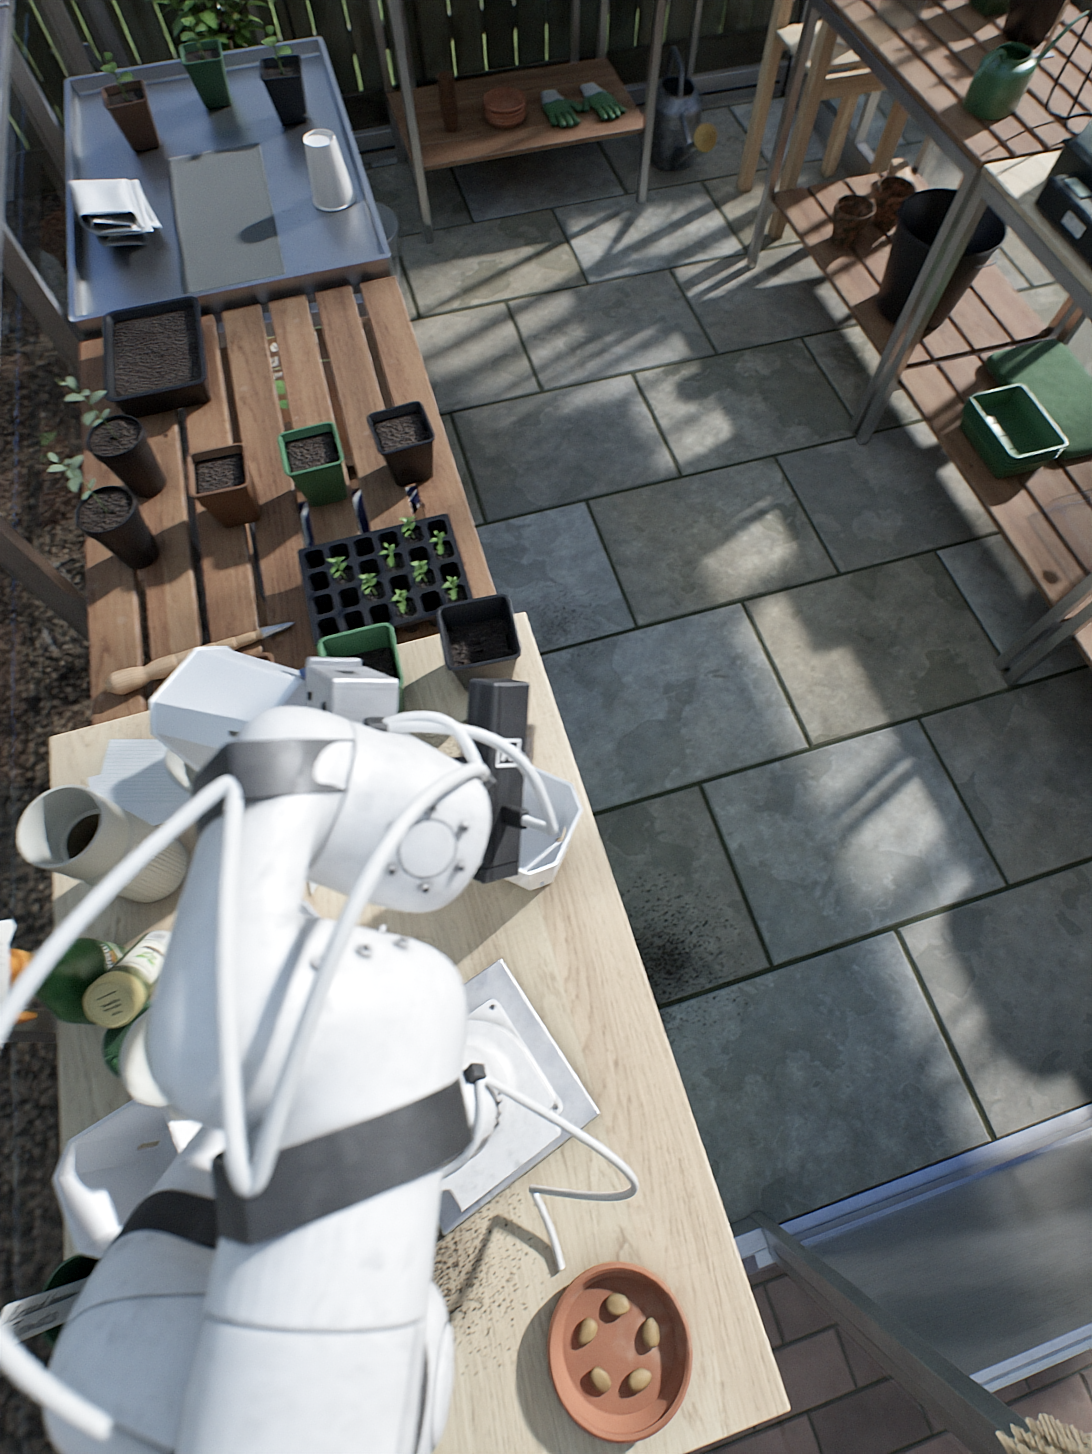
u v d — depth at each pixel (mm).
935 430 2001
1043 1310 910
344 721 338
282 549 1154
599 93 2641
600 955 810
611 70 2742
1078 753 1877
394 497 1196
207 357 1329
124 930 818
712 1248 699
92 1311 309
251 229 1477
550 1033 778
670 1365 657
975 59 1759
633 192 2835
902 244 1984
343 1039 270
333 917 826
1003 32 1803
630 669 1972
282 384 1949
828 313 2548
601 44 2744
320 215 1500
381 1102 269
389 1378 238
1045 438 1909
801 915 1709
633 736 1893
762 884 1739
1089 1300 897
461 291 2587
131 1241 339
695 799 1825
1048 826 1798
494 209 2783
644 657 1987
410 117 2321
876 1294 1102
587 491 2218
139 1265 326
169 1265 327
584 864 852
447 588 1068
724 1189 1484
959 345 2136
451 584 1023
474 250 2681
